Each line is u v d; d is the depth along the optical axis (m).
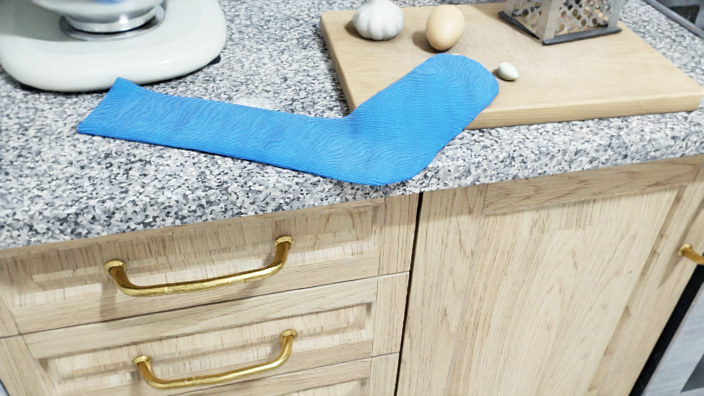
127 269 0.606
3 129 0.586
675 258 0.819
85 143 0.572
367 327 0.757
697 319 0.886
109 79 0.626
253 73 0.685
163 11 0.706
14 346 0.628
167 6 0.727
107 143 0.574
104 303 0.623
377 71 0.651
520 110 0.606
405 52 0.687
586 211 0.726
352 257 0.669
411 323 0.765
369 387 0.829
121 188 0.524
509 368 0.887
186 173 0.543
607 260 0.787
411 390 0.858
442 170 0.570
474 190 0.652
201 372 0.725
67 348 0.648
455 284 0.740
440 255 0.702
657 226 0.780
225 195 0.527
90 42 0.650
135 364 0.682
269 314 0.692
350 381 0.823
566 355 0.904
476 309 0.790
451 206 0.658
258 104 0.635
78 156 0.557
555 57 0.689
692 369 0.978
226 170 0.548
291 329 0.716
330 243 0.657
